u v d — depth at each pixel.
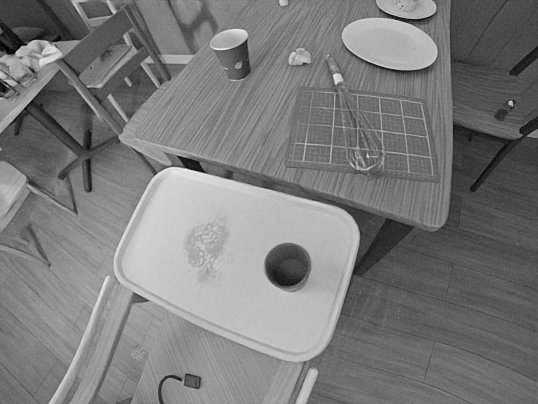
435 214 0.416
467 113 0.833
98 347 0.420
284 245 0.371
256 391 0.503
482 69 0.920
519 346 0.830
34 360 1.121
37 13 1.892
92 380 0.392
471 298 0.938
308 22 0.728
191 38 1.706
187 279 0.445
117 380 1.024
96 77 1.381
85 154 1.608
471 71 0.924
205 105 0.619
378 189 0.456
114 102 1.545
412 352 0.901
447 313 0.937
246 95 0.610
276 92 0.599
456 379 0.819
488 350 0.840
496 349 0.837
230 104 0.606
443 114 0.503
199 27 1.588
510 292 0.912
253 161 0.524
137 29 0.918
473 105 0.845
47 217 1.553
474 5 0.869
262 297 0.413
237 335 0.384
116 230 1.398
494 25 0.895
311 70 0.617
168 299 0.434
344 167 0.482
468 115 0.828
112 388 1.008
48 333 1.176
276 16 0.772
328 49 0.648
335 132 0.520
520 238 0.997
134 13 1.613
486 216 1.077
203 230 0.480
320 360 0.965
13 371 1.114
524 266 0.944
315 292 0.403
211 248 0.463
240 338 0.378
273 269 0.407
